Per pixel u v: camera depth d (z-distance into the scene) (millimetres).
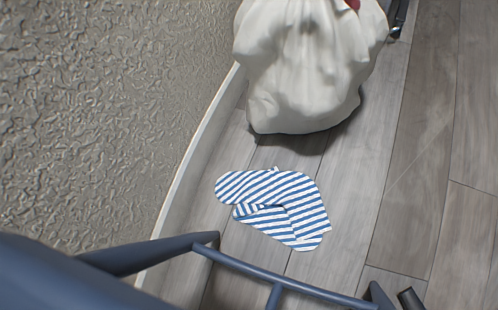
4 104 155
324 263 500
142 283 415
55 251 86
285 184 533
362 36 302
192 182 514
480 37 660
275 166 547
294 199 522
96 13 200
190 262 500
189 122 442
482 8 698
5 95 154
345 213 524
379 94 596
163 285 488
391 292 483
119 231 337
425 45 645
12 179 176
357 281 490
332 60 322
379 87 602
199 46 381
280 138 567
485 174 543
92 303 65
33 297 62
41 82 177
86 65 212
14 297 61
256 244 510
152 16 265
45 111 188
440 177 541
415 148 559
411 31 659
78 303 63
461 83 610
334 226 517
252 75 381
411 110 585
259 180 532
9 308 60
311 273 495
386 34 359
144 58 282
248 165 551
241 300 482
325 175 544
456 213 520
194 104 436
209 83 457
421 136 567
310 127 529
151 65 298
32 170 192
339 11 282
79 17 187
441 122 577
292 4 268
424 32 659
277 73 373
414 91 600
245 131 573
